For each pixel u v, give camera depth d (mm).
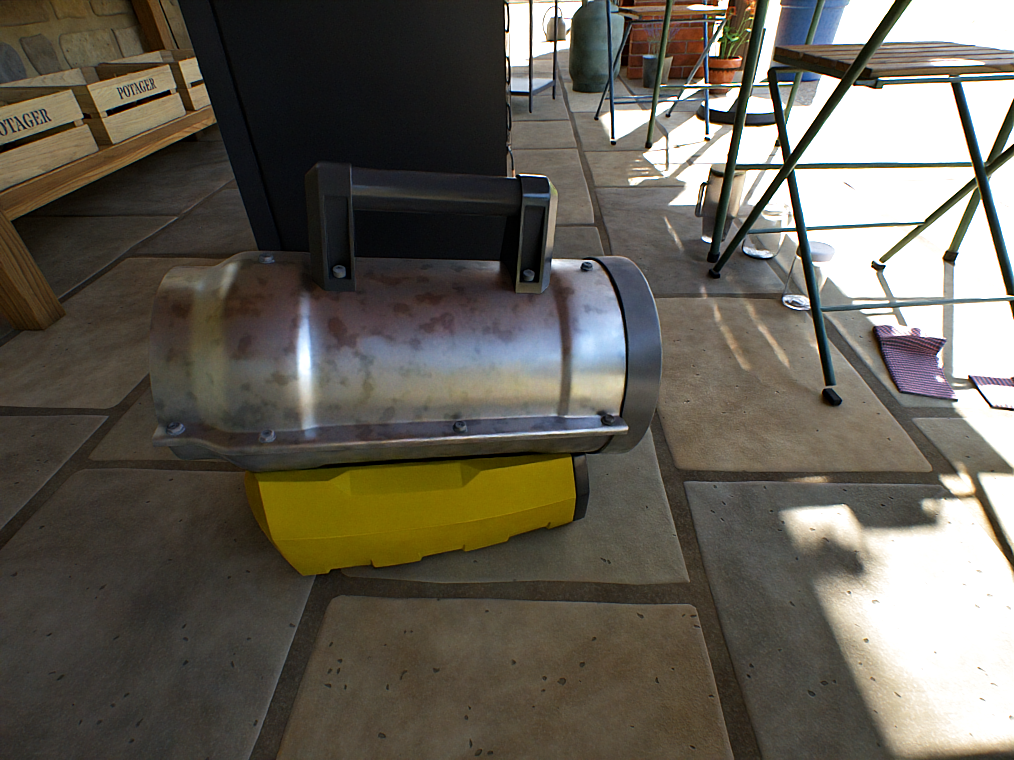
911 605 608
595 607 616
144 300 1237
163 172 2063
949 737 505
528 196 500
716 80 3012
